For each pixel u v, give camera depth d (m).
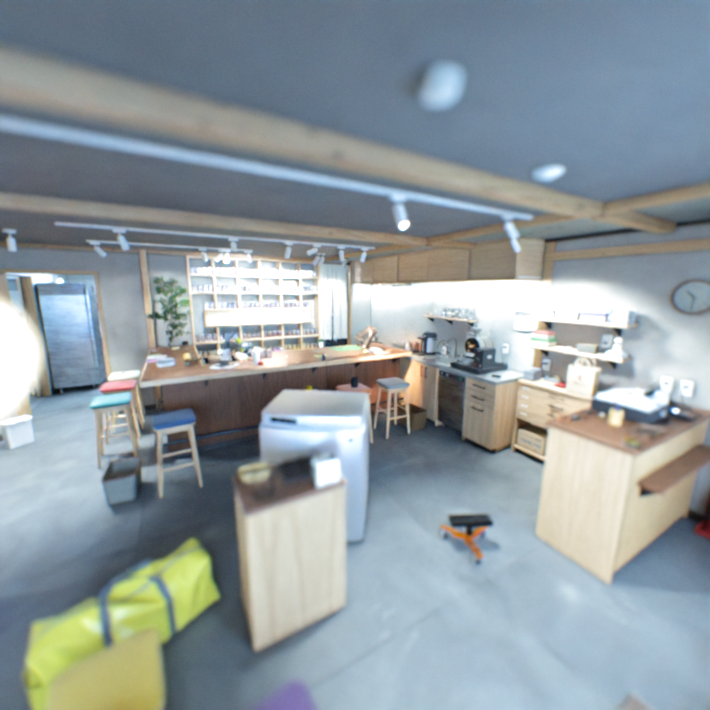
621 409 2.319
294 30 0.683
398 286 5.340
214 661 1.609
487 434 3.635
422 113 1.002
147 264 4.636
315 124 1.074
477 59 0.766
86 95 0.813
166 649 1.661
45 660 1.386
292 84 0.864
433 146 1.233
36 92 0.778
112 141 1.179
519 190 1.628
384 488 3.018
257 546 1.562
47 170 1.510
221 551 2.283
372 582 2.049
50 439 3.947
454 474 3.254
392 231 3.049
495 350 3.801
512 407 3.674
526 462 3.489
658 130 1.098
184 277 4.885
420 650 1.664
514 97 0.916
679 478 2.002
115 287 4.501
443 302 4.856
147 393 4.901
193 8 0.630
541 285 3.552
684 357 2.598
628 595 1.971
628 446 1.903
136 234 3.308
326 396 2.611
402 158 1.277
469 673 1.565
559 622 1.808
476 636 1.733
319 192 1.831
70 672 1.202
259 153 1.307
